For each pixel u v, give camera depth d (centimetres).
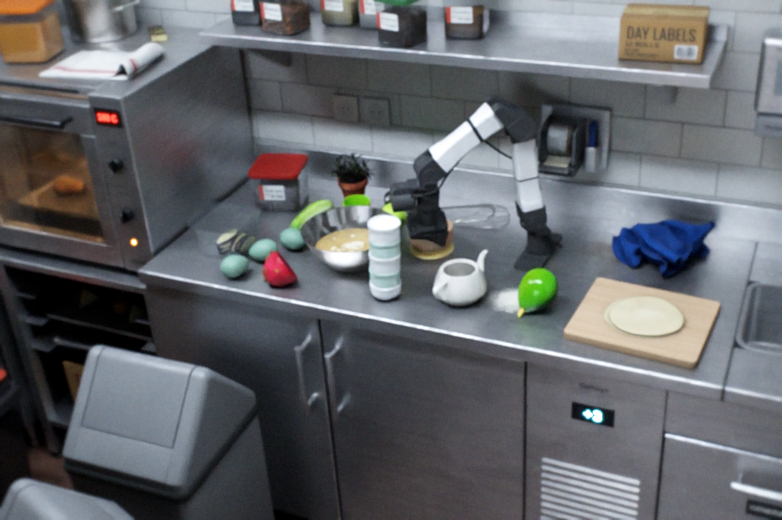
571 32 251.0
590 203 272.4
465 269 246.1
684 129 254.5
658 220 266.4
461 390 238.6
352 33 261.4
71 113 259.0
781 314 241.9
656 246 246.2
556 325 230.1
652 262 252.1
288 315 250.6
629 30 226.9
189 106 277.0
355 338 244.9
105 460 233.5
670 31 223.8
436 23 264.6
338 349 248.8
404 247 266.5
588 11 250.3
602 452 230.3
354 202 277.8
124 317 306.5
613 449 228.5
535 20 255.2
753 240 257.9
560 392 227.0
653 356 215.6
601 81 257.6
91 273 283.4
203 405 230.5
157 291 266.7
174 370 233.1
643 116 257.4
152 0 304.7
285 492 285.0
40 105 262.3
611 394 221.3
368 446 261.4
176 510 230.6
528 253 257.4
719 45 235.7
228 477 246.6
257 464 260.7
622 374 215.5
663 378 211.7
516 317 234.0
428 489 259.8
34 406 330.5
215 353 268.9
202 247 273.3
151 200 267.4
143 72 265.4
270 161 291.6
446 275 236.7
